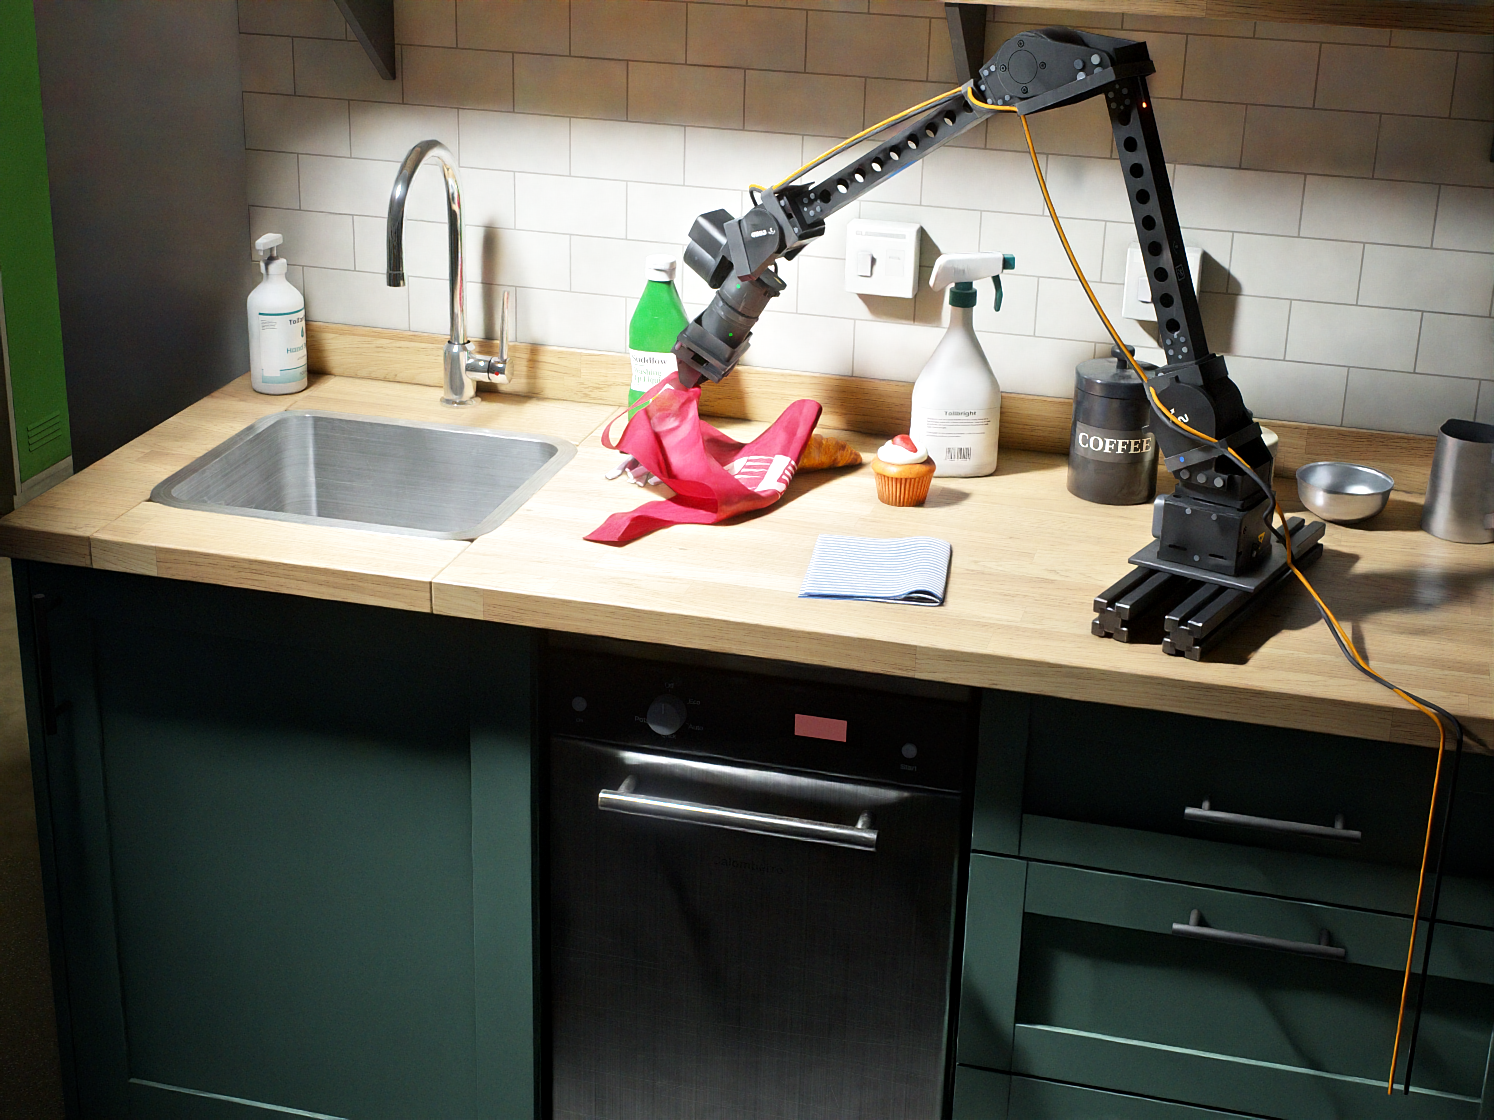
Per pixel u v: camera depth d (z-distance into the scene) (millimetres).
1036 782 2320
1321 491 2580
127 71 2993
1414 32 2548
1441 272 2630
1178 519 2337
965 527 2570
